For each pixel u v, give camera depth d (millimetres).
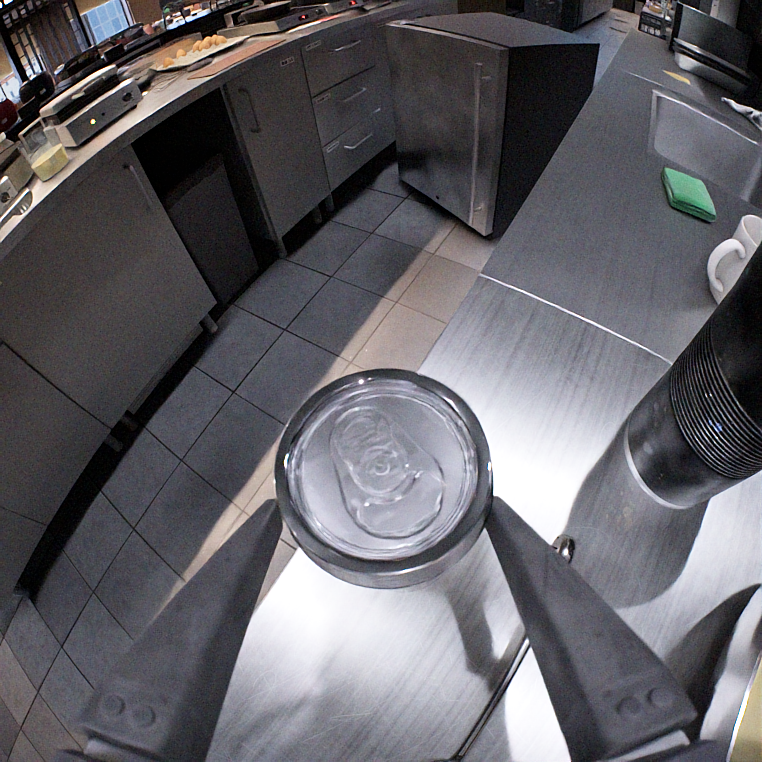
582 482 263
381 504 107
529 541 94
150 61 1044
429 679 210
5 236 596
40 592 1038
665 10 862
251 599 86
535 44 935
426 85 1261
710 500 238
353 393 123
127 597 1045
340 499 108
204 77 877
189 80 894
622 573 226
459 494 106
